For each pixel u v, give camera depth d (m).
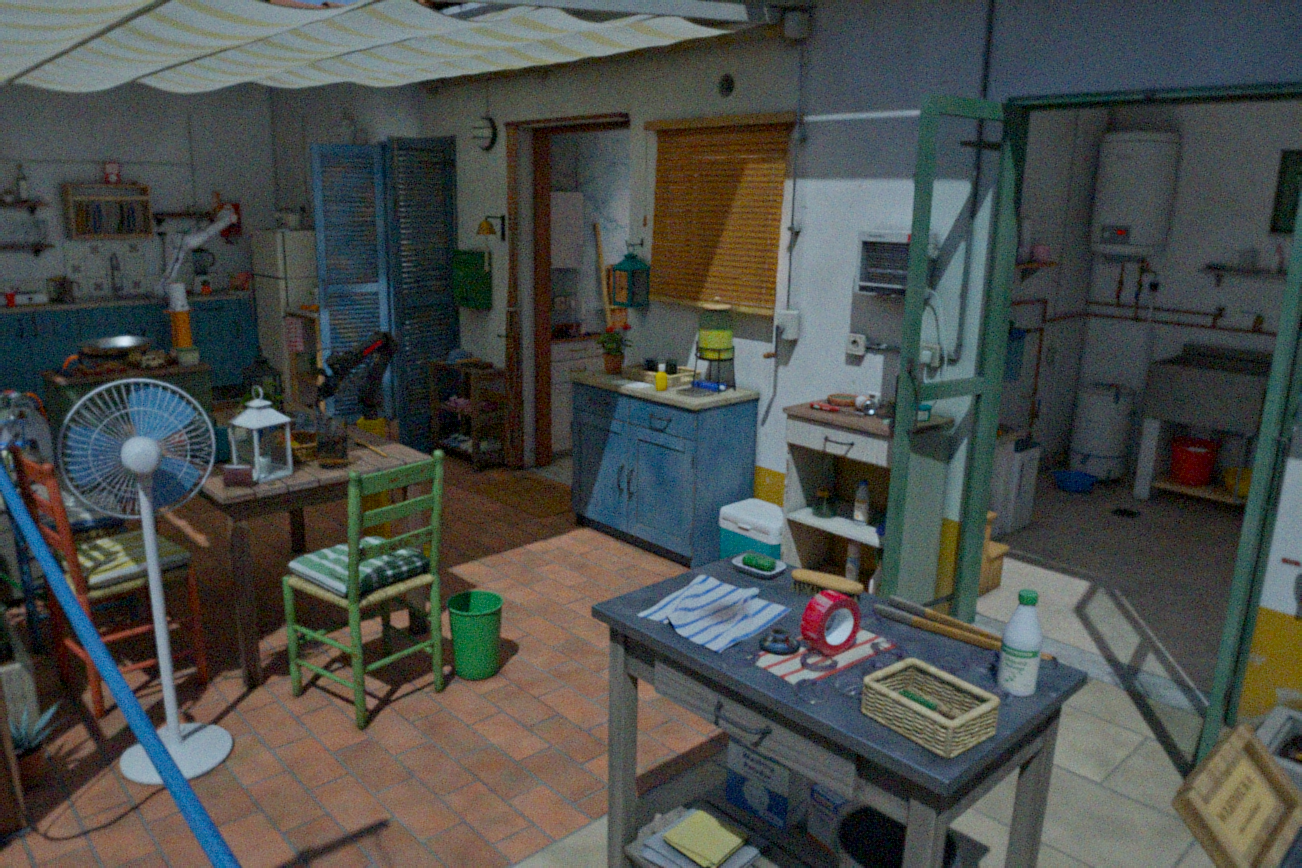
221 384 7.840
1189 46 2.948
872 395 3.928
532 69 5.266
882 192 3.867
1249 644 3.080
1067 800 2.762
